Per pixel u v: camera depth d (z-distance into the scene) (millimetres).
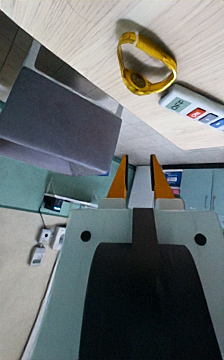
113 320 72
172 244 99
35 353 86
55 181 2628
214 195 2375
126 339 71
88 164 1191
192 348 69
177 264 83
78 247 107
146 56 265
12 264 2245
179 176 2907
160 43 242
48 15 246
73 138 1149
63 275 99
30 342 2362
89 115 1229
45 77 1116
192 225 110
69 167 1710
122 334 71
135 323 70
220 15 203
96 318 73
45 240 2425
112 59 285
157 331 69
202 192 2497
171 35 229
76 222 117
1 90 2029
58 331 88
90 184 3001
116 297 75
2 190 2212
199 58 250
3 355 2254
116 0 209
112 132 1311
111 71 309
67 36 266
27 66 1080
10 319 2255
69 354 84
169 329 70
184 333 70
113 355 71
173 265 82
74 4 225
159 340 69
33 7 243
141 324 70
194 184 2616
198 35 223
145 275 78
